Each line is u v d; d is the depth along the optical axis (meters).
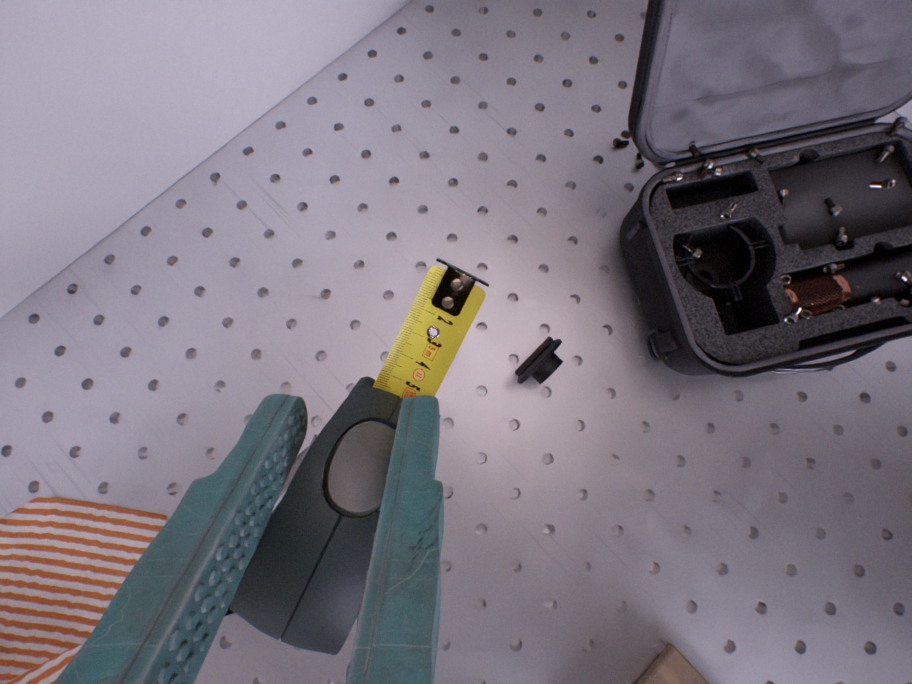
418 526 0.093
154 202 0.502
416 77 0.541
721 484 0.454
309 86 0.535
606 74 0.547
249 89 0.487
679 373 0.476
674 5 0.326
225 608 0.093
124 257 0.489
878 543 0.446
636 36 0.558
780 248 0.413
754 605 0.433
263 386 0.465
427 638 0.074
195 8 0.389
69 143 0.395
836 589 0.437
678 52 0.351
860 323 0.400
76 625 0.417
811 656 0.425
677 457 0.470
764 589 0.436
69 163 0.408
